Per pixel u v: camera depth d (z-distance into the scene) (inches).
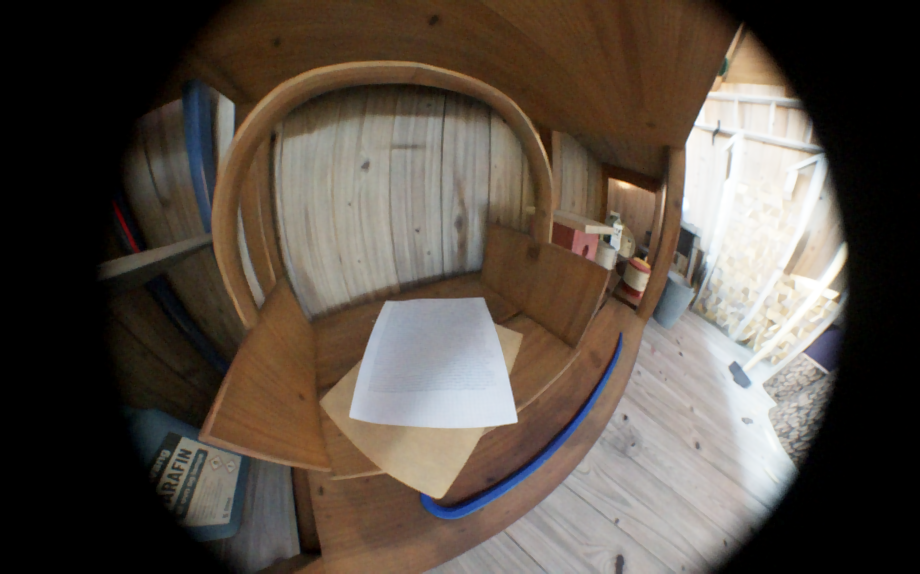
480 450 5.92
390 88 7.41
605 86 3.02
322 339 9.97
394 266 17.94
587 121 9.34
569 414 7.13
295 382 4.48
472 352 9.73
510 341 11.14
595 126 9.59
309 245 11.22
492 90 4.41
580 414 6.51
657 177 17.83
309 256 11.59
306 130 5.31
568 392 8.55
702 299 16.43
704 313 15.44
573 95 5.84
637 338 11.18
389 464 3.77
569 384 9.07
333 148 8.50
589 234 12.94
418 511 2.28
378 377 8.28
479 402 7.08
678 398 6.48
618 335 12.13
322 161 8.39
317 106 4.42
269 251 6.52
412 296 17.63
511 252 14.26
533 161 8.72
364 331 11.56
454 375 8.23
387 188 13.92
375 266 16.64
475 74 5.80
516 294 14.46
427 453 4.65
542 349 10.78
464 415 6.42
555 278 11.28
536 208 11.04
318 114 5.07
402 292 19.60
